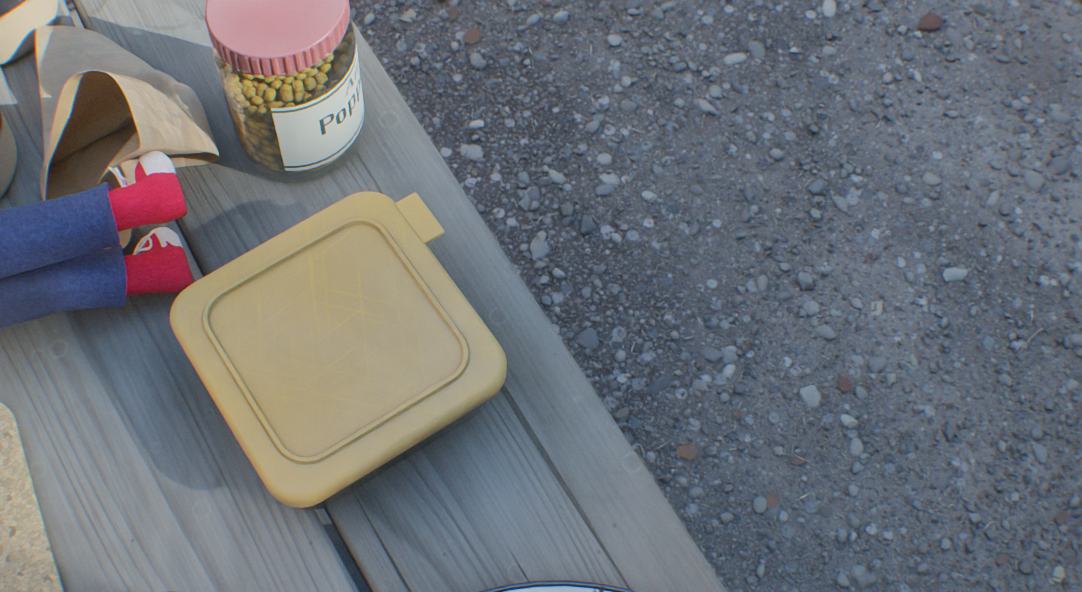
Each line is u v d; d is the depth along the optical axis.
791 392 1.498
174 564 0.626
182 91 0.718
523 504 0.651
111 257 0.659
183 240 1.188
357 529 0.640
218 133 0.748
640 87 1.700
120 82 0.644
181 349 0.682
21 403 0.661
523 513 0.648
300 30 0.635
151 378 0.673
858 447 1.469
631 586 0.633
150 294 0.696
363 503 0.647
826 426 1.478
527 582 0.610
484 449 0.664
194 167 0.736
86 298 0.649
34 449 0.650
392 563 0.633
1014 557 1.412
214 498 0.643
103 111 0.711
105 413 0.662
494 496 0.652
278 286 0.643
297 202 0.728
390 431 0.609
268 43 0.630
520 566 0.635
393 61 1.701
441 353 0.629
